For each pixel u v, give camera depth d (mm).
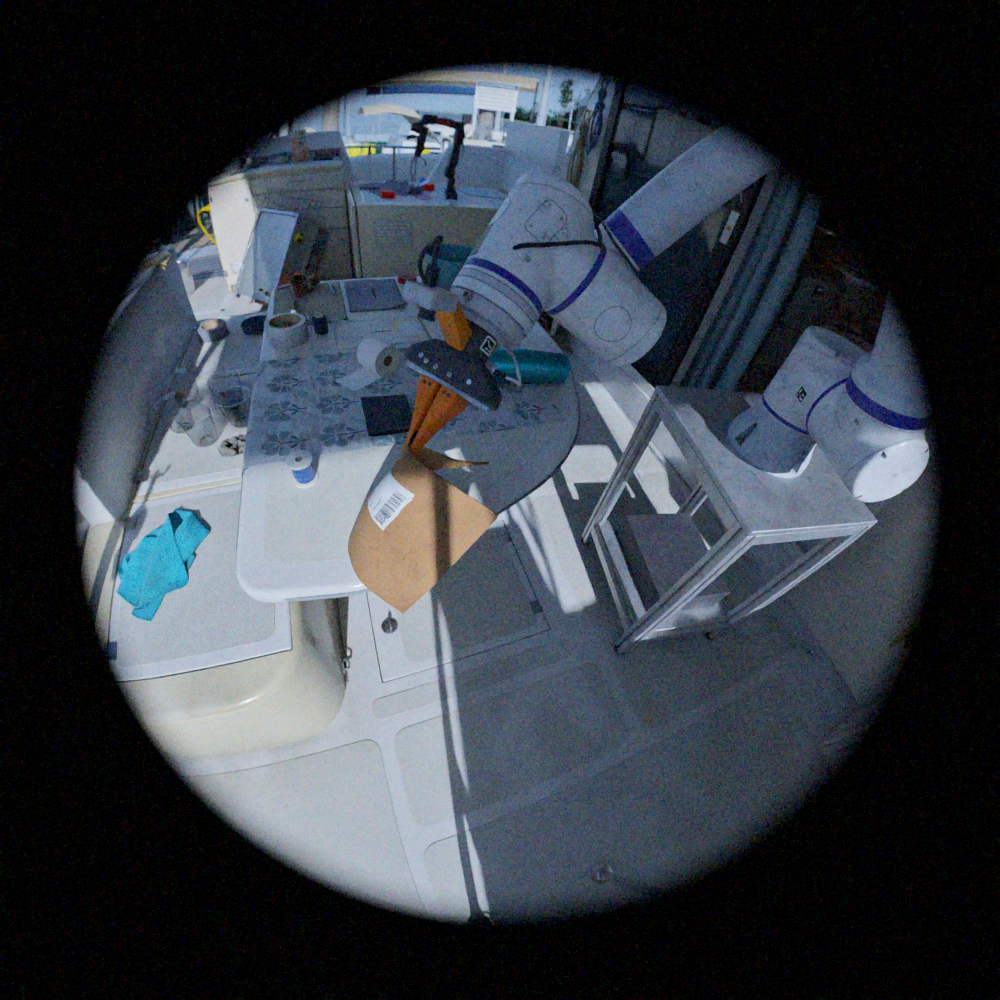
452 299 328
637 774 995
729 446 841
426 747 981
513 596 1314
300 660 708
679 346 1711
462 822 875
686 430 860
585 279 386
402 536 478
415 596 529
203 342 1318
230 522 845
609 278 393
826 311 2037
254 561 515
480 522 484
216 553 789
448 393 405
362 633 1161
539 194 347
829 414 604
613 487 1226
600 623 1291
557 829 887
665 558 1200
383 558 501
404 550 490
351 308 1036
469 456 712
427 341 414
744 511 708
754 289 1546
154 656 624
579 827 894
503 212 362
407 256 2472
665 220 443
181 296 1270
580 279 386
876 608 1112
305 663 733
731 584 1467
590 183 2058
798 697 1186
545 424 807
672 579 1151
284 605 743
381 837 823
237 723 666
